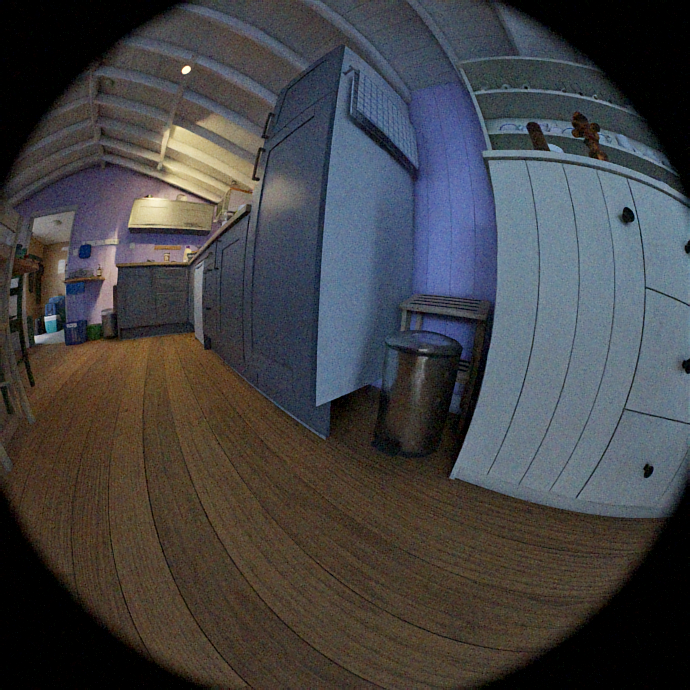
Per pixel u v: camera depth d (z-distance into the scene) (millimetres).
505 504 344
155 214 1736
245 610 124
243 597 150
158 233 2032
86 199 940
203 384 989
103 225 1327
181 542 216
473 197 685
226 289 1060
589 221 184
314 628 114
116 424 475
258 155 679
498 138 409
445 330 880
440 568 224
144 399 705
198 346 1720
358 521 369
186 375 1064
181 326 2220
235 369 1230
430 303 789
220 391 950
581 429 236
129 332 1695
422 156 786
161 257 2169
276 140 633
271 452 587
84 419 396
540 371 318
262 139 1215
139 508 239
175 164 1445
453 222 775
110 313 1591
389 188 710
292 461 560
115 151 847
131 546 136
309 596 181
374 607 160
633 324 142
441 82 524
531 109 272
